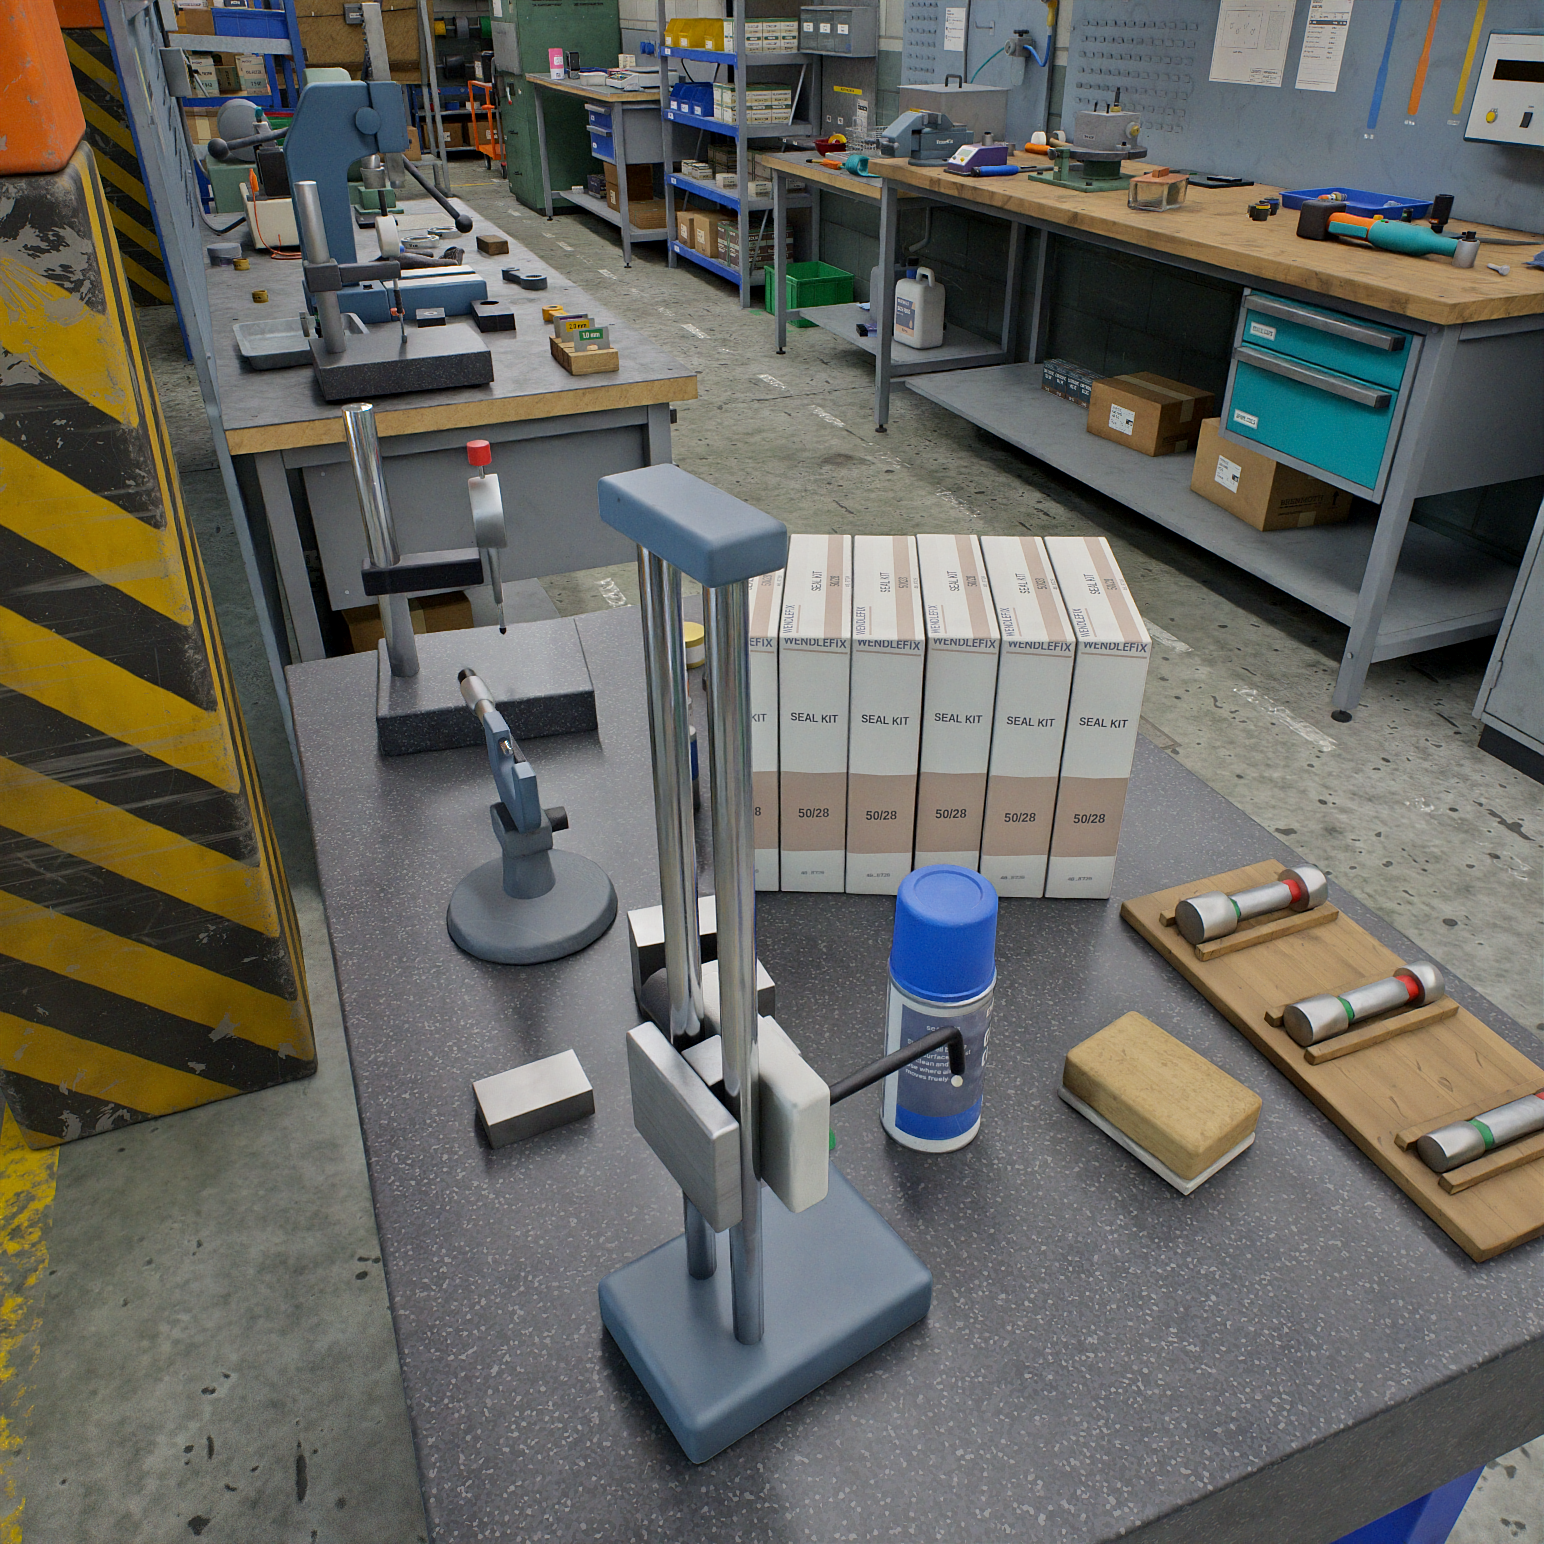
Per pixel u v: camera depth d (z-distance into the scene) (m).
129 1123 1.822
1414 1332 0.594
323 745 1.064
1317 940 0.817
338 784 1.012
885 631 0.782
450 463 2.050
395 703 1.043
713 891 0.888
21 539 1.391
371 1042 0.764
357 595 2.099
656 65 7.953
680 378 2.051
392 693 1.057
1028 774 0.822
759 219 6.556
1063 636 0.774
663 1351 0.555
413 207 3.637
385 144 2.291
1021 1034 0.764
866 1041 0.761
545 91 8.533
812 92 5.969
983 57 4.673
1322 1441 0.553
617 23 8.495
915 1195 0.664
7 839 1.549
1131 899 0.856
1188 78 3.727
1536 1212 0.636
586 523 2.190
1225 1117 0.660
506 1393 0.573
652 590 0.401
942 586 0.839
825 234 6.257
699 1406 0.534
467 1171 0.681
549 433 2.044
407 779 1.017
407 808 0.981
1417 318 2.378
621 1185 0.672
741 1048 0.461
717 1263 0.593
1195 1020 0.773
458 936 0.836
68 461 1.371
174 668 1.524
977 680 0.791
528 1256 0.635
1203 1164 0.656
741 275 6.268
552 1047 0.759
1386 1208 0.654
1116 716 0.796
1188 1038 0.760
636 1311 0.572
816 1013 0.782
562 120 8.658
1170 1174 0.665
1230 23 3.541
